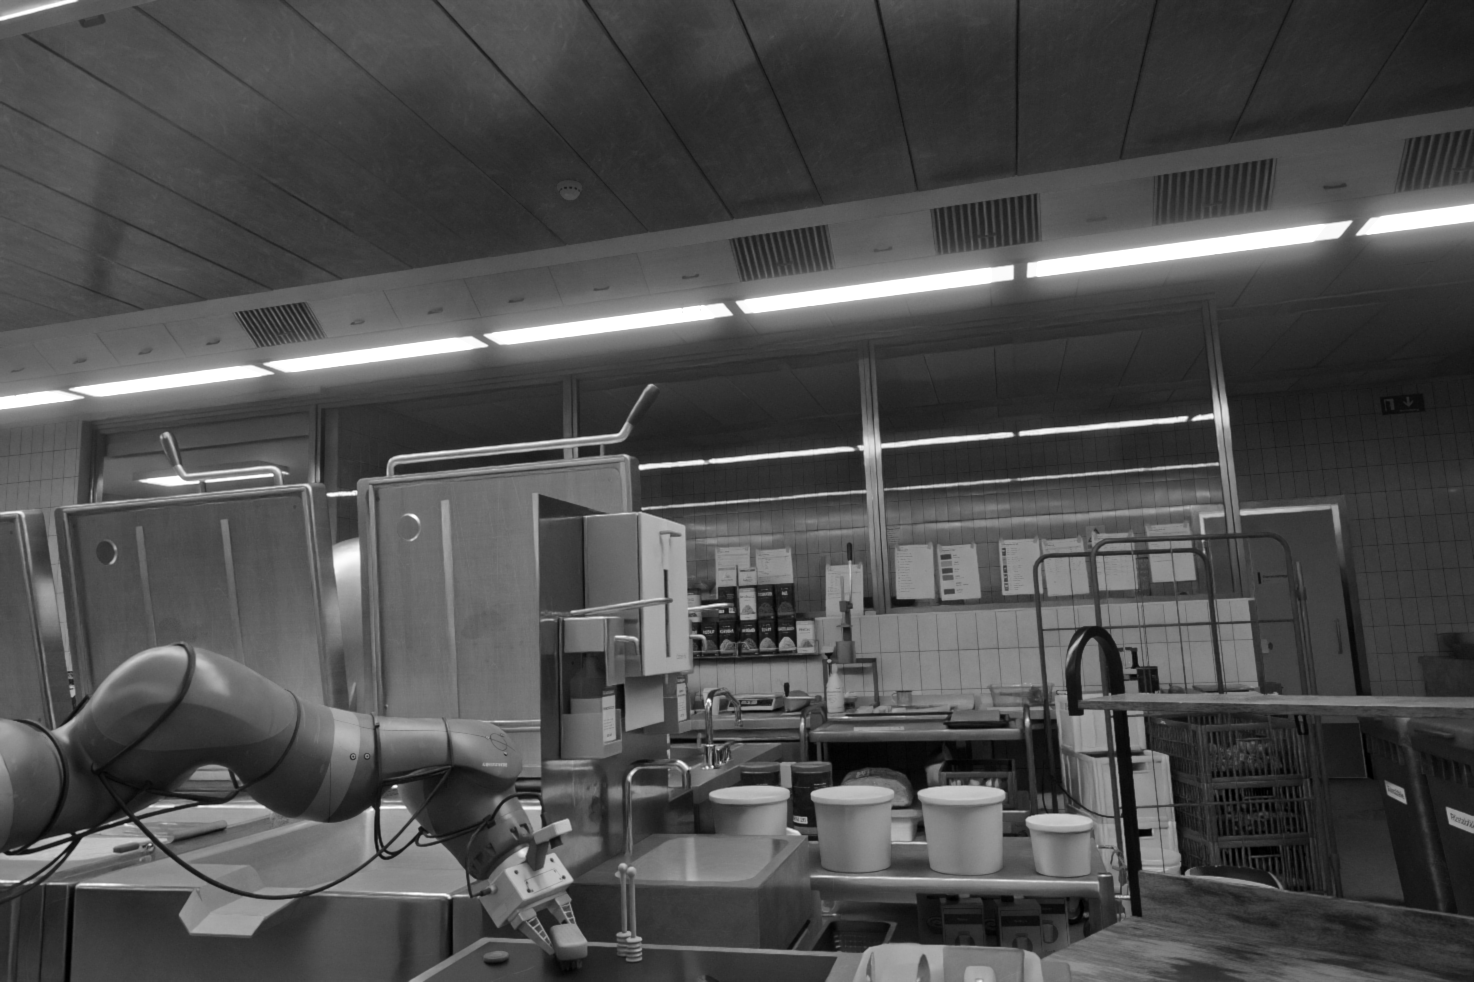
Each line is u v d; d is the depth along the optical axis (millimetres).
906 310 5590
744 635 5546
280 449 7277
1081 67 3703
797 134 4115
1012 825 4681
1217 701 1515
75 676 2635
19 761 933
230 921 1512
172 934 1558
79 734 1061
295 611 2460
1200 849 3747
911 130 4115
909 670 5379
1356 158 4321
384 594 2447
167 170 4198
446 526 2407
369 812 2294
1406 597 7573
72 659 2634
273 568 2468
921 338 5690
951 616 5358
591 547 1857
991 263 4910
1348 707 1367
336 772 1185
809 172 4473
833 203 4790
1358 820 6045
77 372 6282
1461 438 7616
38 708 2675
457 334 5675
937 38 3484
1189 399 8146
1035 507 8382
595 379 6779
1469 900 2897
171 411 7005
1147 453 8203
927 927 2401
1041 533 8341
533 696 2330
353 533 6863
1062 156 4400
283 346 5894
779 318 5637
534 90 3709
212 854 1859
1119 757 1753
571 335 5765
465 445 8404
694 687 5683
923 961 1068
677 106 3860
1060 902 2332
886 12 3324
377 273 5436
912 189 4671
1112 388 7595
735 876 2003
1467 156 4253
